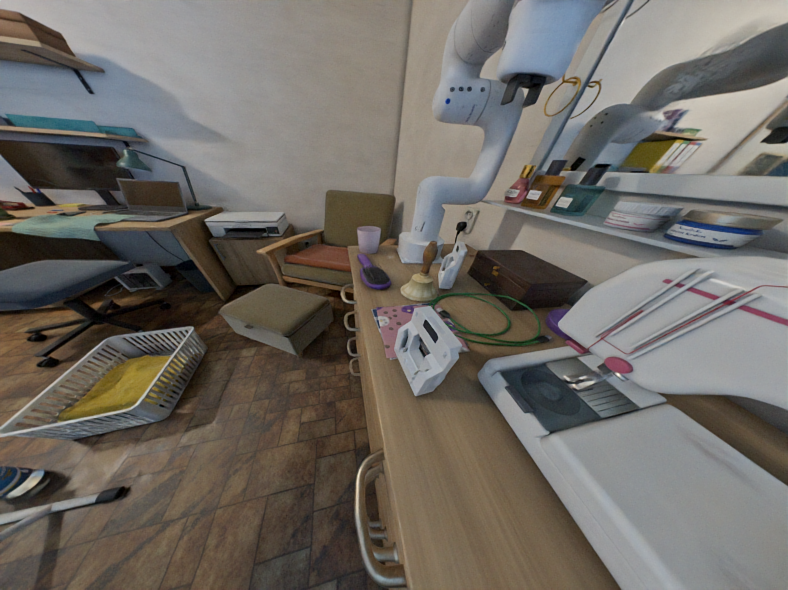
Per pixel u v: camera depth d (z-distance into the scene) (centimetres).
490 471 18.6
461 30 29.0
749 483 14.7
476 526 15.7
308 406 87.9
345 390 95.1
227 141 131.6
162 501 61.6
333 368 105.0
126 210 129.7
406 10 108.9
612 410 18.8
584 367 22.9
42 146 107.9
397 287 46.6
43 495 61.3
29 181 114.7
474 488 17.5
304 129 135.0
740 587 10.8
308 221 179.2
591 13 18.1
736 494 14.1
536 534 15.5
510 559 14.4
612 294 14.5
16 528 51.7
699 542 12.1
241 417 82.8
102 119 114.8
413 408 23.1
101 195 130.4
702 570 11.2
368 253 63.4
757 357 9.5
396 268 55.4
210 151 133.5
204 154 133.9
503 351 31.4
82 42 96.8
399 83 128.4
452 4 75.7
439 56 87.3
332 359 109.8
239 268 150.5
